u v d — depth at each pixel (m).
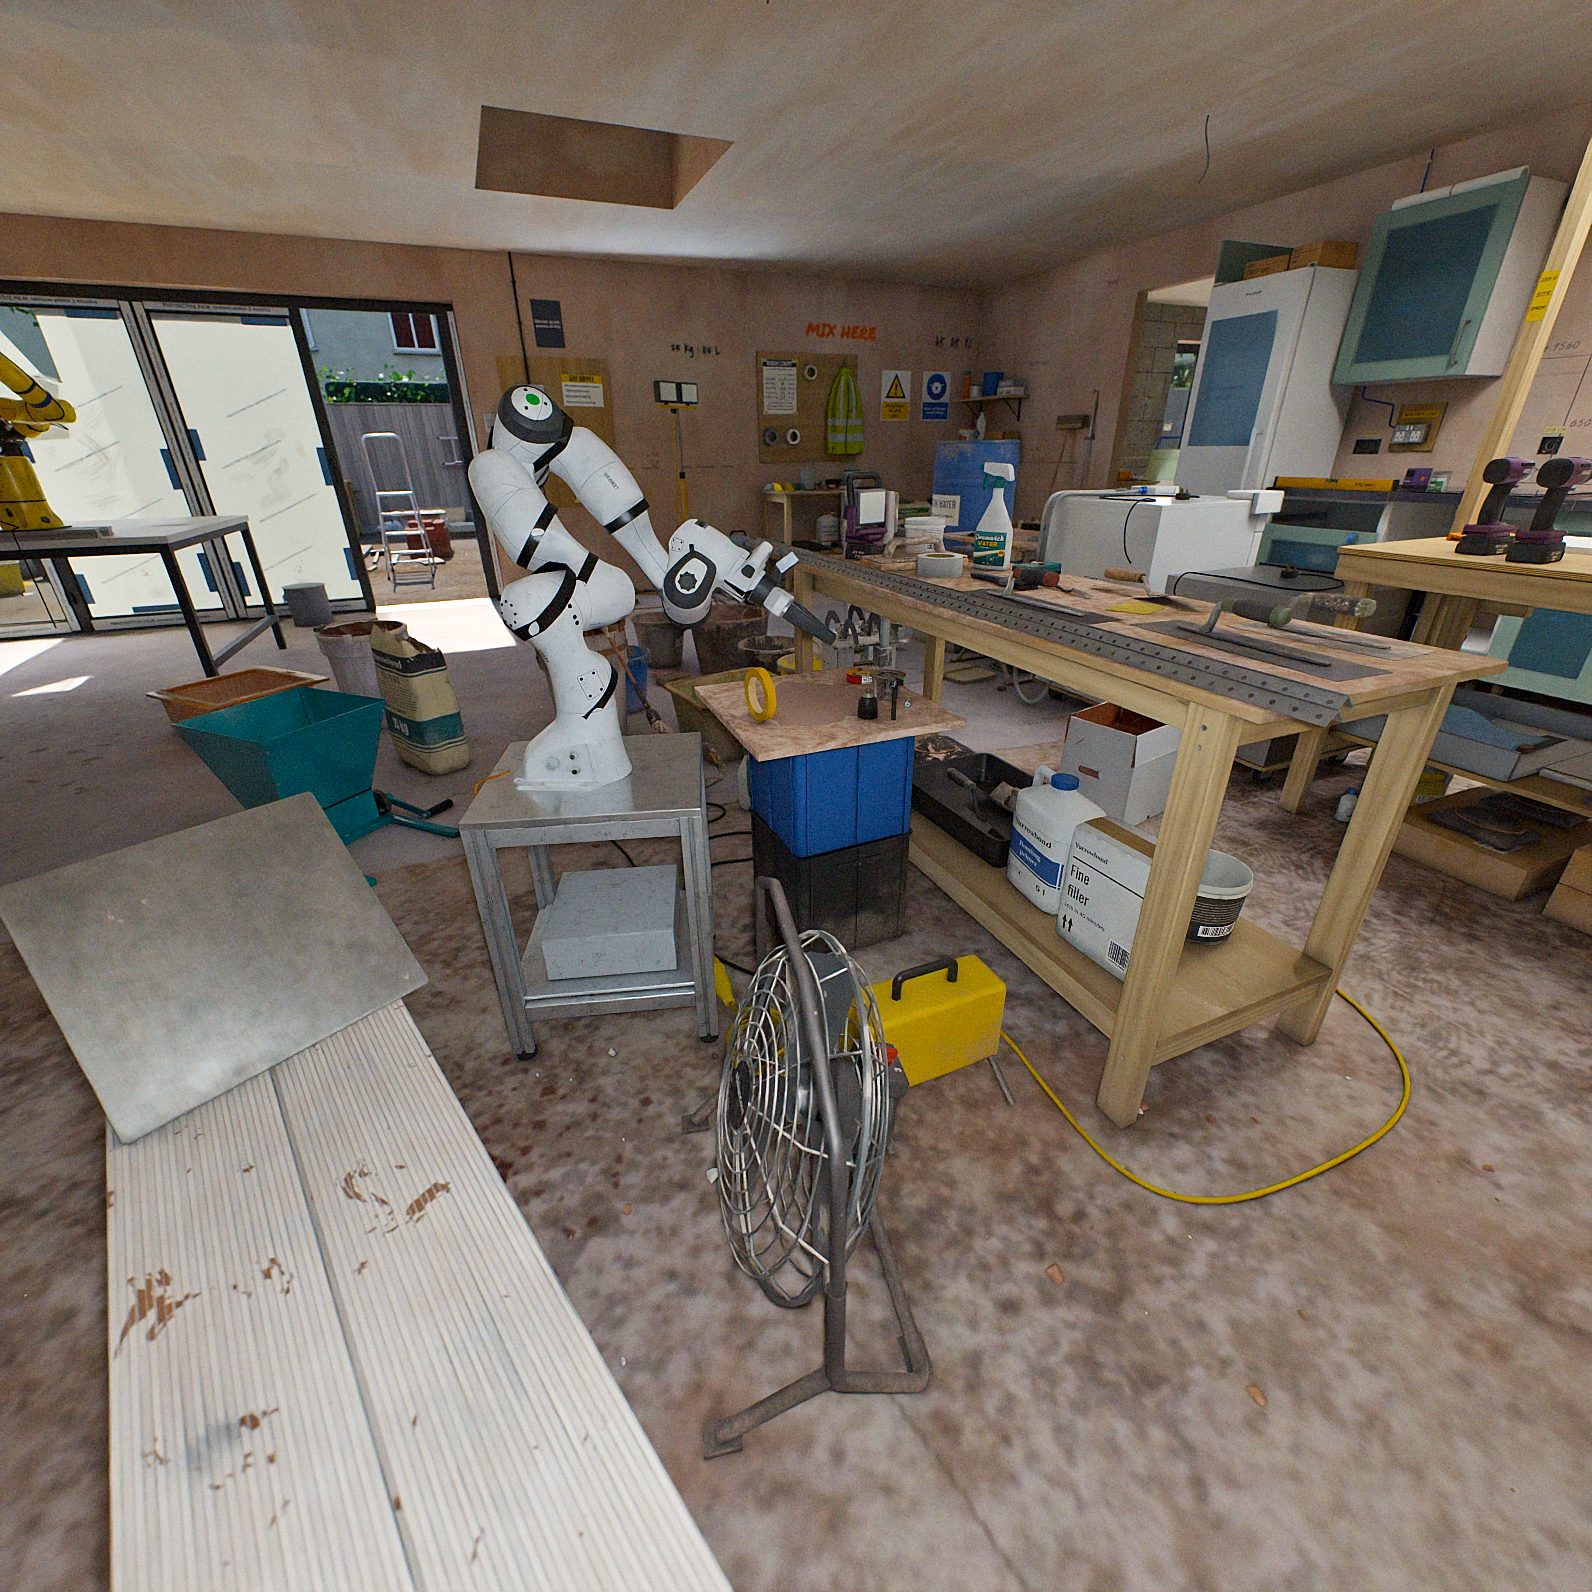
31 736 3.254
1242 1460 0.888
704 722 2.774
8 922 0.800
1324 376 3.807
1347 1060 1.460
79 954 0.817
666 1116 1.357
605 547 6.100
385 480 11.050
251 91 2.792
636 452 5.908
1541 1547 0.815
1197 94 2.916
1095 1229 1.152
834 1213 0.721
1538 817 2.139
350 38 2.445
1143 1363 0.983
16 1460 0.903
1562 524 2.913
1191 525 2.790
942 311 6.436
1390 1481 0.869
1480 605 2.363
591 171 4.011
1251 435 3.832
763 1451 0.902
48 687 3.946
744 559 1.389
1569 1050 1.477
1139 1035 1.232
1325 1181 1.222
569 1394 0.557
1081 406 5.720
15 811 2.564
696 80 2.753
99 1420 0.939
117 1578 0.468
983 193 4.027
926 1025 1.288
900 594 1.682
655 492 6.085
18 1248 1.145
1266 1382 0.962
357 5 2.266
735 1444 0.899
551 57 2.579
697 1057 1.488
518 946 1.829
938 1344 1.007
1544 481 1.724
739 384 6.013
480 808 1.295
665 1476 0.511
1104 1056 1.477
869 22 2.392
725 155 3.460
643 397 5.771
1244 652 1.178
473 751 3.027
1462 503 2.335
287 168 3.547
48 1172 1.266
